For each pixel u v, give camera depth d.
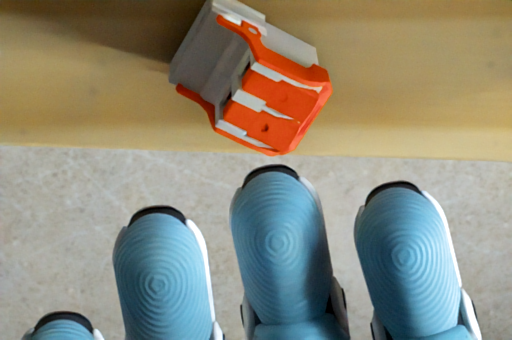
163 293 0.157
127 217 1.379
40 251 1.397
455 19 0.320
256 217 0.162
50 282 1.423
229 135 0.301
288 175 0.167
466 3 0.317
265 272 0.166
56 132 0.331
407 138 0.340
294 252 0.164
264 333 0.172
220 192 1.369
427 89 0.331
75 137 0.332
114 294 1.440
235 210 0.165
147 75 0.323
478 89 0.332
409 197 0.162
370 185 1.377
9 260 1.401
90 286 1.431
